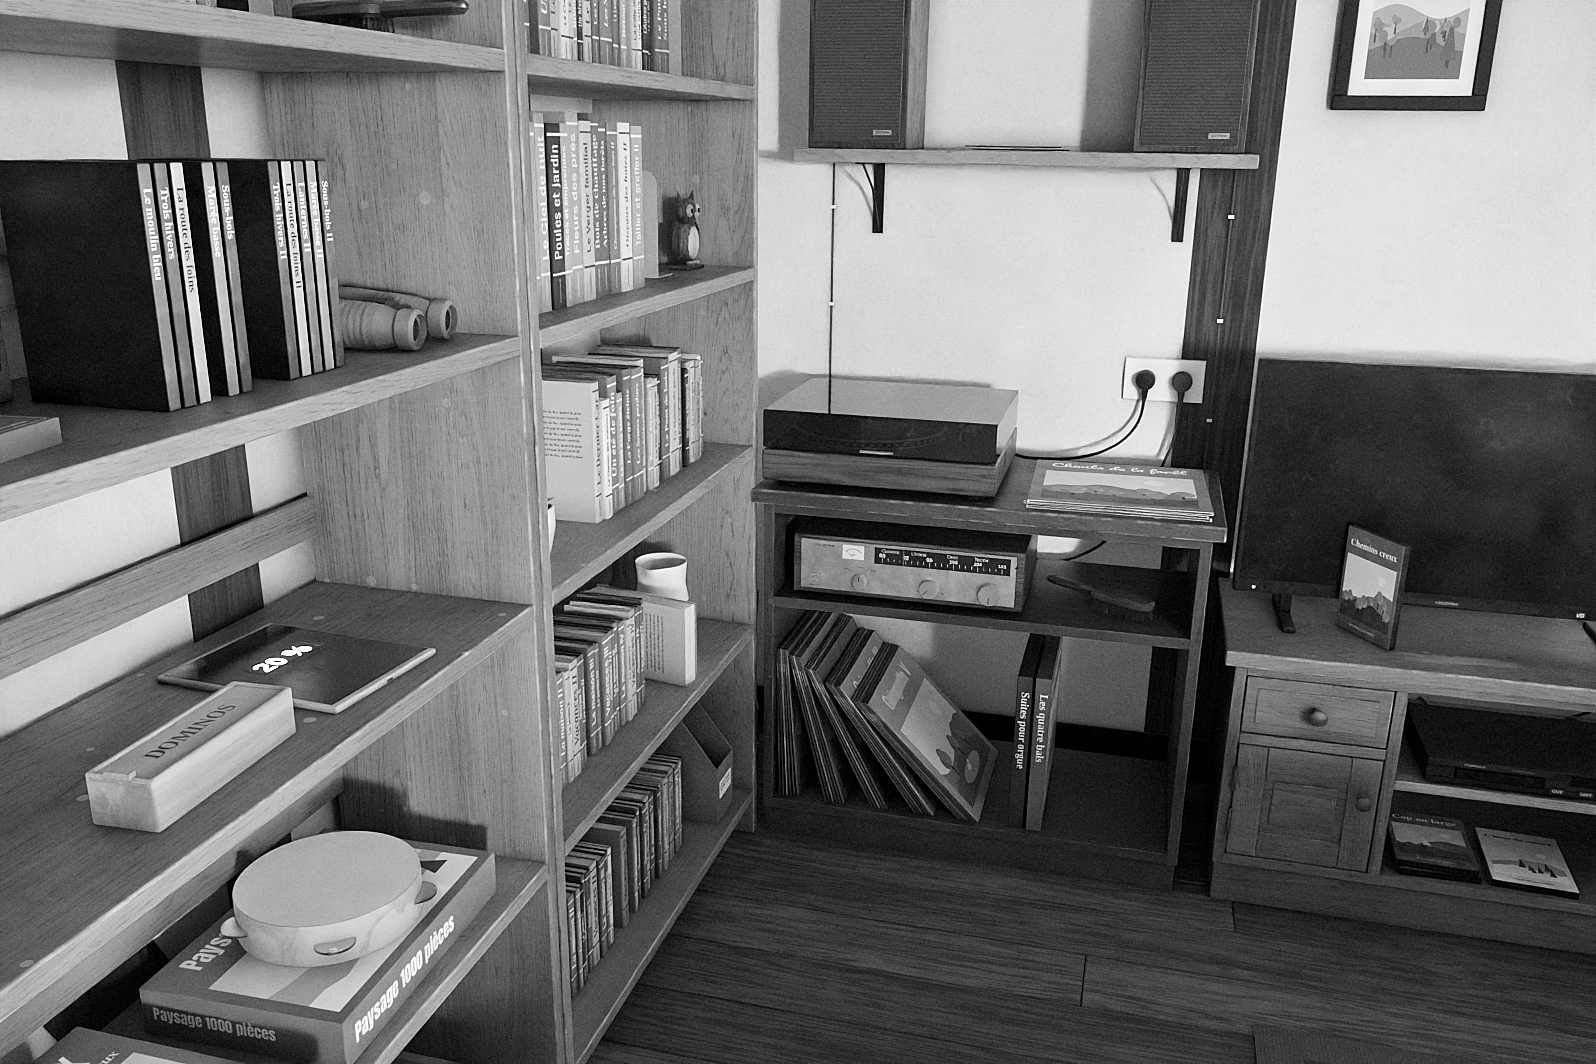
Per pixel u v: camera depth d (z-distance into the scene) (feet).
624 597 6.812
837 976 7.059
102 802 3.365
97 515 4.201
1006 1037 6.594
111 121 4.112
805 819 8.436
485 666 5.183
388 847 4.840
